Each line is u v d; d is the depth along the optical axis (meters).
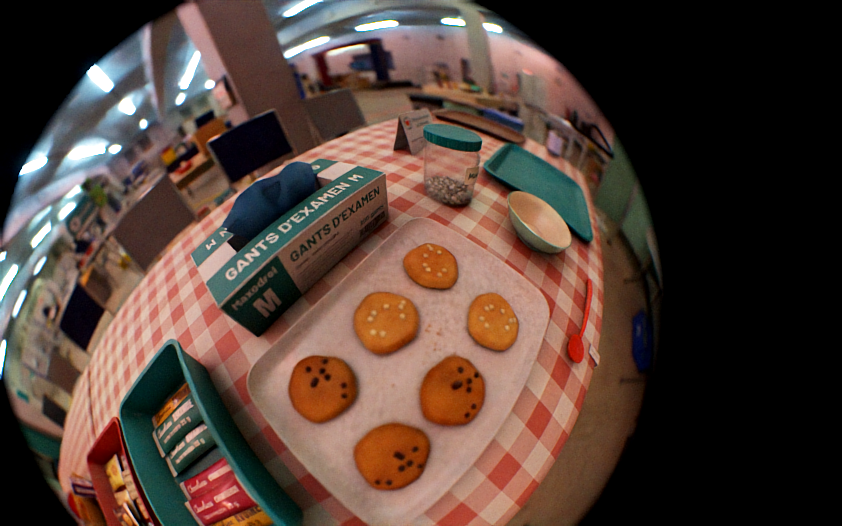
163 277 0.370
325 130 0.874
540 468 0.086
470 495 0.106
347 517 0.125
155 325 0.304
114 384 0.267
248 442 0.181
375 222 0.270
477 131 0.443
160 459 0.166
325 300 0.226
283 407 0.192
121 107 2.158
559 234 0.174
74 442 0.204
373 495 0.132
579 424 0.382
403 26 2.766
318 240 0.218
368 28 3.516
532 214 0.213
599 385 0.394
